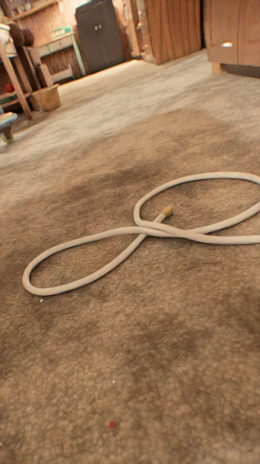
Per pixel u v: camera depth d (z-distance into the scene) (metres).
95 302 0.508
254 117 0.973
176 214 0.648
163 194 0.739
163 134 1.113
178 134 1.061
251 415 0.302
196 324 0.410
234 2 1.229
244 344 0.366
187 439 0.304
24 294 0.588
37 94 2.551
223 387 0.333
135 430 0.326
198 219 0.606
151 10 2.726
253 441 0.284
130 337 0.426
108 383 0.381
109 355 0.413
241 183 0.666
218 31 1.402
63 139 1.555
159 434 0.316
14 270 0.672
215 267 0.485
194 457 0.290
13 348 0.481
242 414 0.306
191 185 0.731
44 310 0.532
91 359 0.417
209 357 0.367
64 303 0.531
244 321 0.391
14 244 0.774
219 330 0.392
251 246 0.497
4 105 2.512
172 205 0.684
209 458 0.285
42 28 4.745
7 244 0.786
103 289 0.528
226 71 1.659
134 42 3.853
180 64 2.551
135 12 3.505
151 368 0.378
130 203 0.757
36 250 0.714
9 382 0.430
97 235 0.653
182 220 0.622
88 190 0.909
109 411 0.352
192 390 0.341
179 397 0.340
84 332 0.461
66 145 1.435
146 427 0.325
